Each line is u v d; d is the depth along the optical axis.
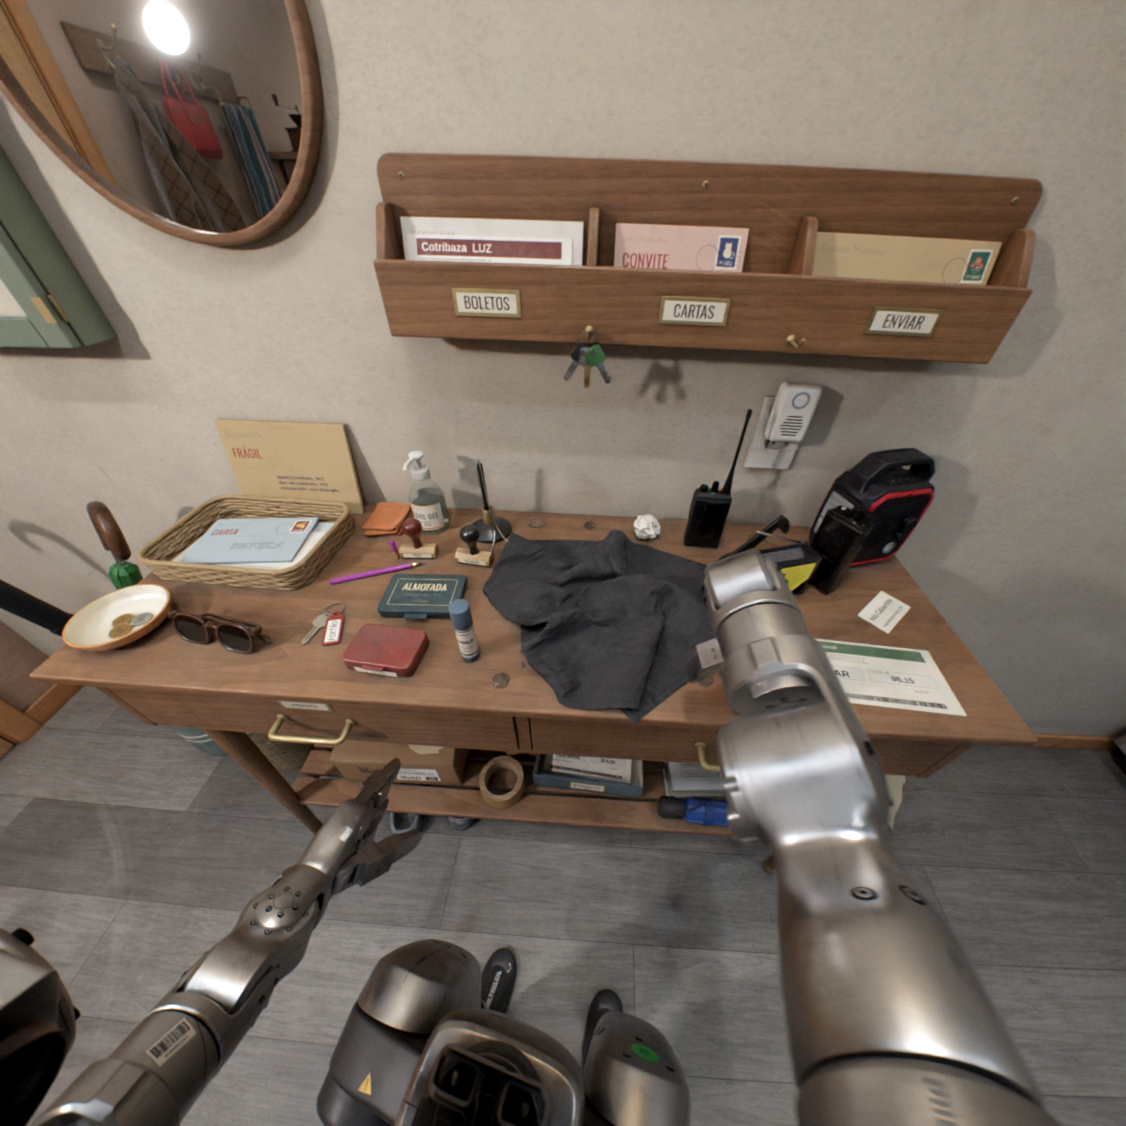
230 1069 0.773
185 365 0.659
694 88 0.435
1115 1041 0.821
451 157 0.473
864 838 0.174
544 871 1.029
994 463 0.694
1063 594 0.879
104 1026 0.806
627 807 0.942
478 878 1.014
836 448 0.693
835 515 0.601
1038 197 0.465
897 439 0.676
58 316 0.559
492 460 0.744
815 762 0.189
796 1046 0.128
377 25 0.417
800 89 0.431
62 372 0.676
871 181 0.466
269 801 1.128
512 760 0.968
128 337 0.634
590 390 0.653
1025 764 1.253
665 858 1.056
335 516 0.751
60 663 0.526
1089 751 1.286
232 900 0.966
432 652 0.555
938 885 1.021
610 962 0.906
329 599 0.622
